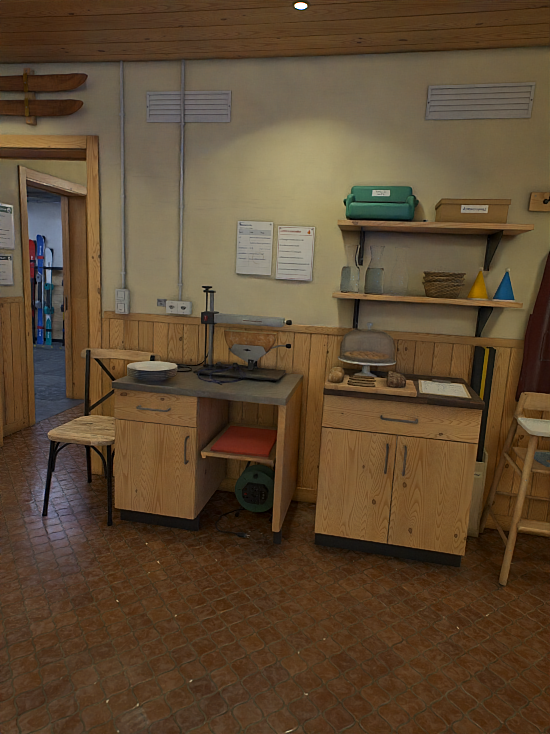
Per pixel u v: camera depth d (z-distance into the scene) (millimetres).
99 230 3013
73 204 4748
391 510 2390
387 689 1699
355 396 2310
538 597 2244
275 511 2458
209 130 2798
